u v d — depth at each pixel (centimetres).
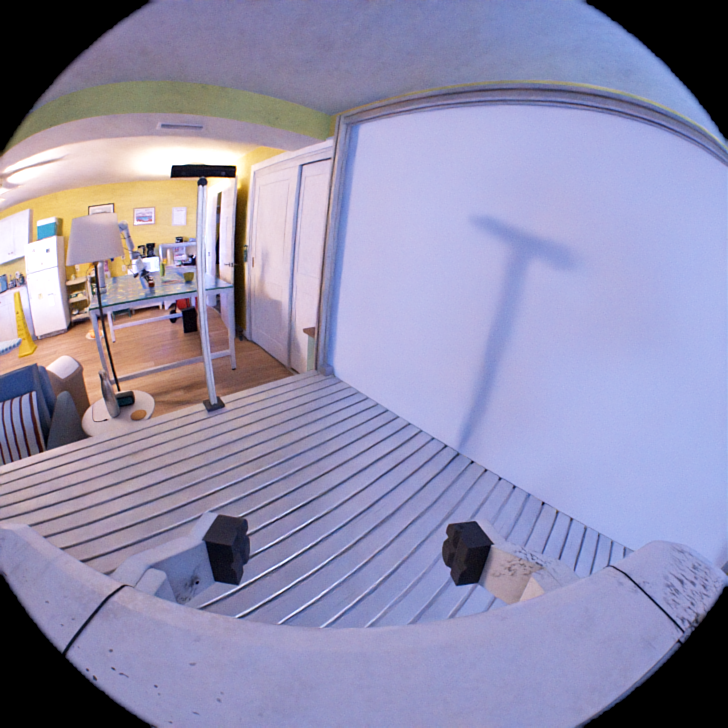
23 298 215.9
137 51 42.8
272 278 275.1
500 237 56.4
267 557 43.5
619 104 24.6
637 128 26.2
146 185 344.0
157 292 200.3
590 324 47.1
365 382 99.7
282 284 264.3
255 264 298.0
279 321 282.7
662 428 38.0
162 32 37.9
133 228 361.5
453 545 8.4
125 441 60.0
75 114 53.3
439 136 58.1
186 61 70.4
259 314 314.9
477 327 66.2
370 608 37.3
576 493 54.2
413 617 36.1
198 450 64.5
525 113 41.9
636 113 23.1
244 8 41.8
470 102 48.0
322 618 34.7
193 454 62.9
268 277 280.9
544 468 59.9
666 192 27.7
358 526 53.2
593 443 50.3
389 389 92.2
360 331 95.6
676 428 35.5
